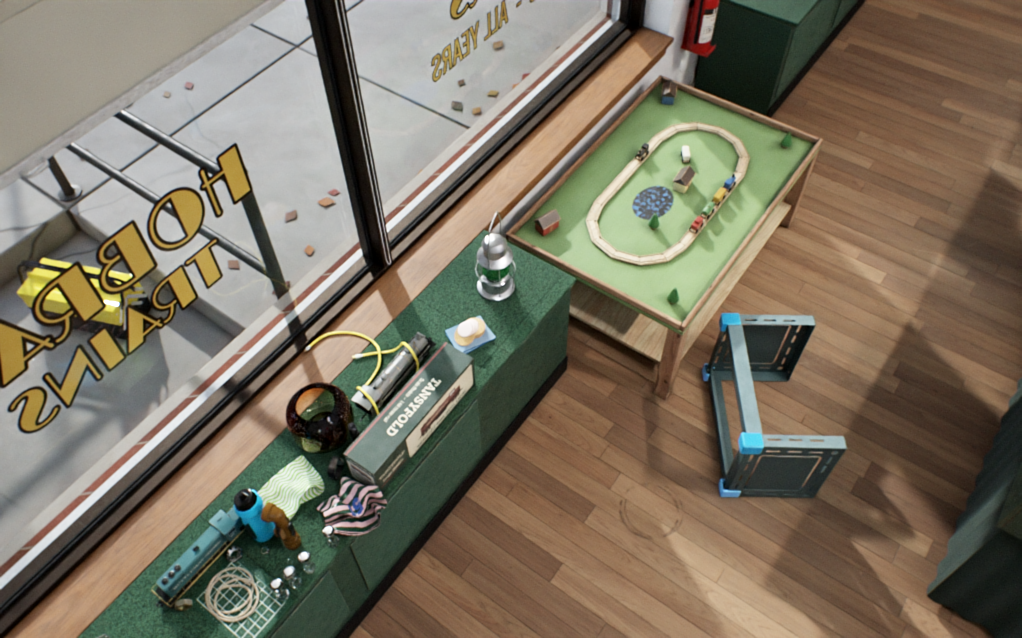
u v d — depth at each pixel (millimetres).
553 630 2740
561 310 2987
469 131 3435
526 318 2800
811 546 2882
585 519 2972
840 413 3197
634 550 2896
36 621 2236
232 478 2475
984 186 3905
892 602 2757
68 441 3237
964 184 3917
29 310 3646
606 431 3185
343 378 2679
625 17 3772
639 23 3751
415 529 2790
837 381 3284
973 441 3105
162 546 2353
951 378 3275
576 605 2787
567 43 3780
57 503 2477
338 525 2314
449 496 2935
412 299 2868
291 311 2888
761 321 3010
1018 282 3552
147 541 2363
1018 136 4104
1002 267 3605
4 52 1479
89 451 3207
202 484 2467
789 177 3345
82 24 1574
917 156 4043
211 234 3029
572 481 3063
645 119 3591
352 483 2382
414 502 2664
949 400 3214
